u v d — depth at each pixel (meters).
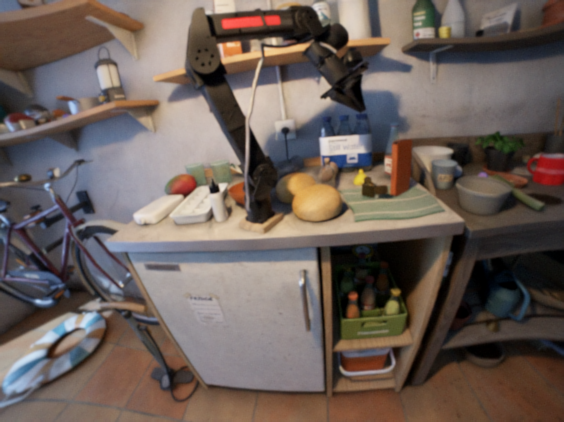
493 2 0.702
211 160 1.095
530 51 0.748
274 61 0.797
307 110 0.962
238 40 0.423
